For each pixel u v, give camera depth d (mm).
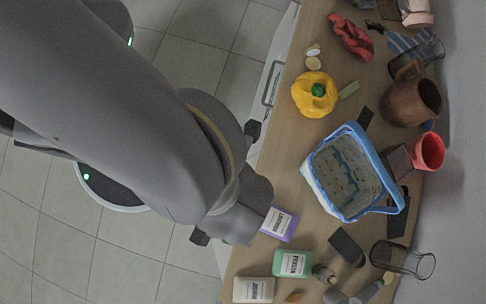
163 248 1459
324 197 610
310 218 719
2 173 1313
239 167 228
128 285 1400
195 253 1485
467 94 677
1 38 79
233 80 1616
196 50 1599
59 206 1377
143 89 150
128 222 1442
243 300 658
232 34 1645
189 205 199
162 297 1425
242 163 231
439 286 587
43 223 1344
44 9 92
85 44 116
